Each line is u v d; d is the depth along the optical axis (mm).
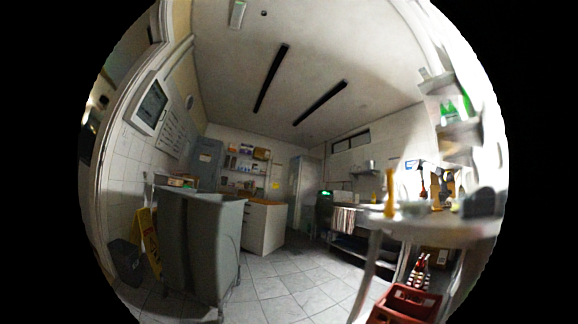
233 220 723
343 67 1175
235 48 1000
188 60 929
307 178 3108
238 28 741
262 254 1473
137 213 510
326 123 2515
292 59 1176
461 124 258
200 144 2249
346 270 1233
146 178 822
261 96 1797
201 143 2261
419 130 1286
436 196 675
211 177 2301
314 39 890
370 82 1282
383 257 1119
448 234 163
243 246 1630
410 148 1413
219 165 2422
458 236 131
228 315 463
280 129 3030
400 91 1233
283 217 2010
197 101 1732
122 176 464
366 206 1399
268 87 1679
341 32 754
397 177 1559
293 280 1042
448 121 366
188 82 1188
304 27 769
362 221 1400
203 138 2288
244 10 565
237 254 821
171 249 471
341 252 1788
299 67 1286
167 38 407
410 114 1413
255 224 1624
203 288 451
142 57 333
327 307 654
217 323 342
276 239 1803
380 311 260
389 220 356
